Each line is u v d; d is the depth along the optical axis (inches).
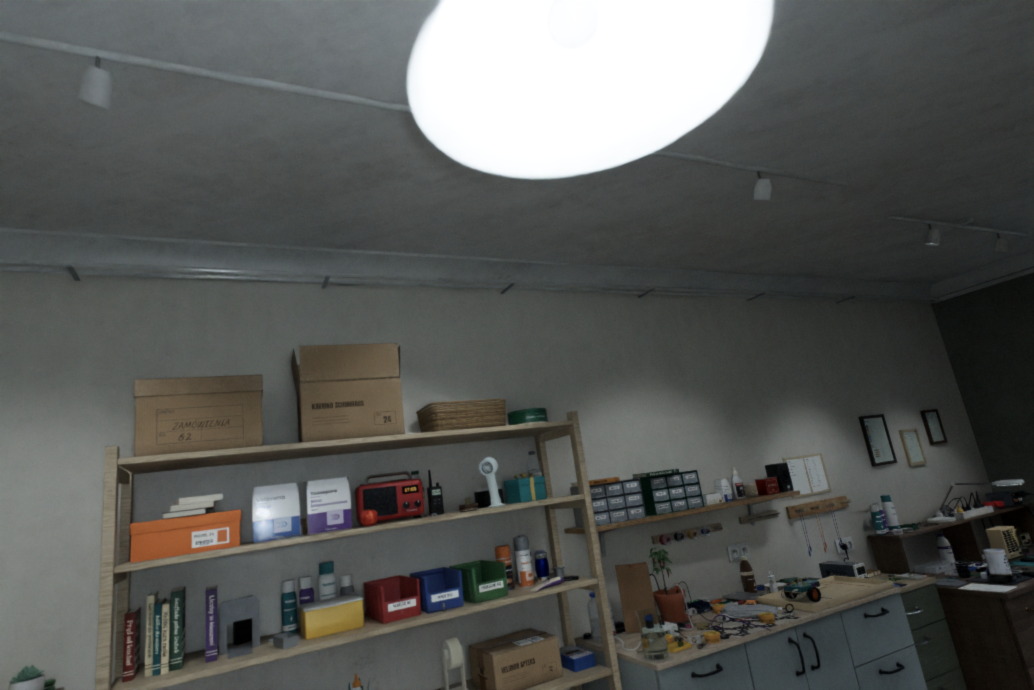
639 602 104.49
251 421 79.95
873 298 174.79
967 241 147.03
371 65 61.35
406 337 107.70
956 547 153.44
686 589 118.77
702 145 85.54
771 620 98.69
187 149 70.86
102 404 84.85
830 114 82.21
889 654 106.07
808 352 155.35
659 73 30.81
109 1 50.35
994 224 137.24
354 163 78.20
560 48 30.62
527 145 33.19
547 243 112.79
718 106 29.61
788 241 129.66
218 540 76.68
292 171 78.14
